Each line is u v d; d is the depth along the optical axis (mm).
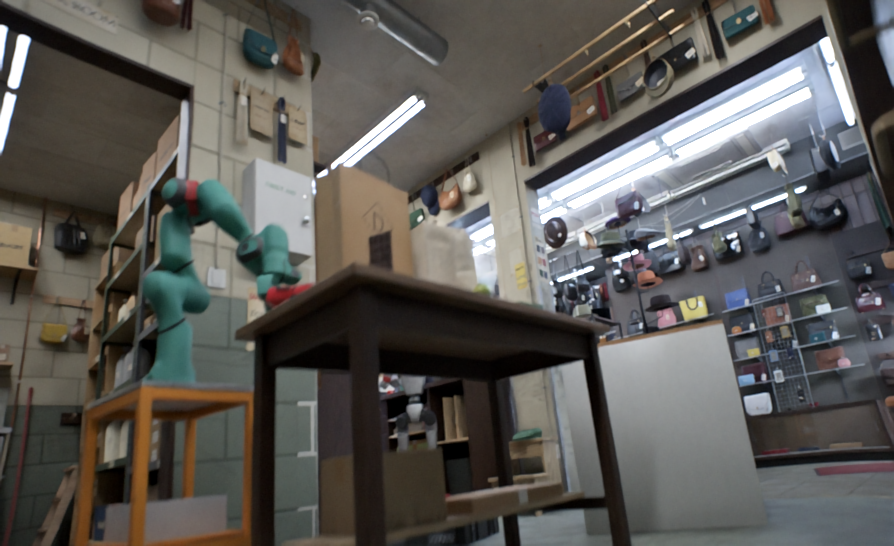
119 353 3942
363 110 4224
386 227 1480
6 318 4490
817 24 2993
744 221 6198
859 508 2280
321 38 3501
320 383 2760
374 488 1132
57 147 4243
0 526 4173
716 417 2245
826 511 2255
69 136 4133
